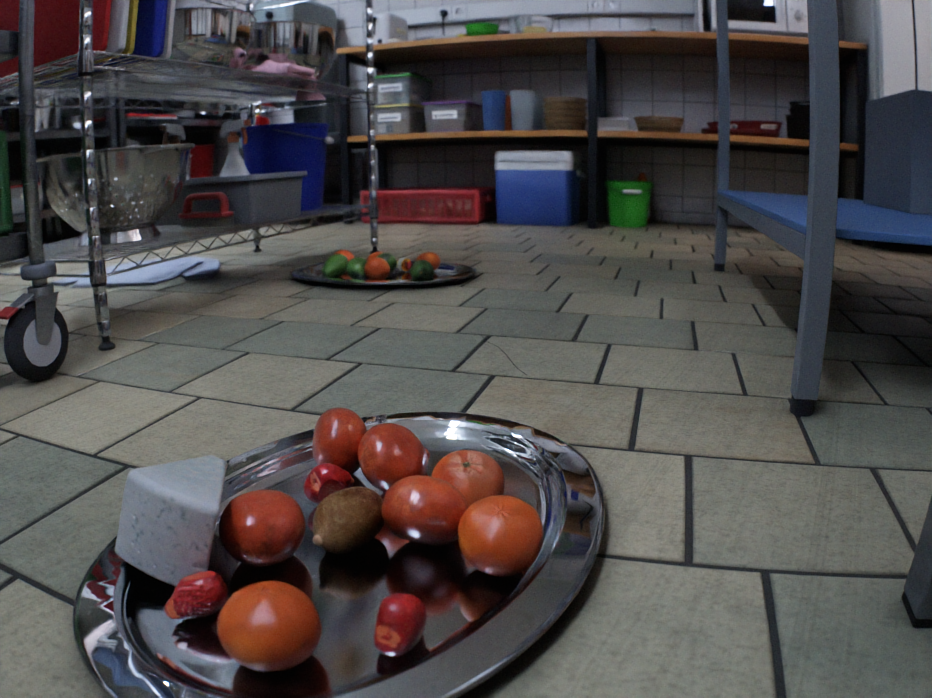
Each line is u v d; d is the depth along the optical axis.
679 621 0.403
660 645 0.381
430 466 0.649
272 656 0.343
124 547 0.436
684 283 1.582
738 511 0.536
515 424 0.703
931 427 0.668
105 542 0.498
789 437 0.678
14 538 0.488
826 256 0.682
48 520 0.523
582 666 0.369
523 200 2.981
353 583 0.460
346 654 0.384
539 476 0.616
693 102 3.007
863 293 1.463
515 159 2.944
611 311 1.294
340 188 3.741
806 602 0.403
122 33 1.042
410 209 3.137
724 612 0.406
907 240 0.670
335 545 0.477
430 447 0.693
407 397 0.844
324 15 3.273
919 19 2.009
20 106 0.821
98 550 0.485
